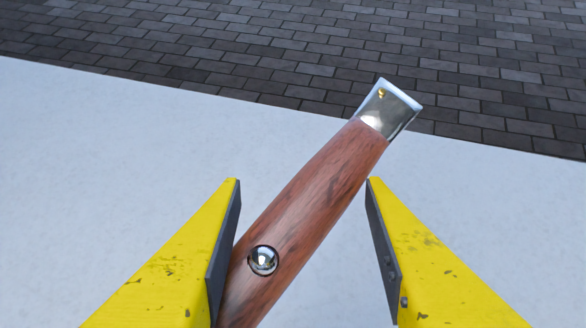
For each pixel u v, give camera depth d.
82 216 0.485
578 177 0.533
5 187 0.515
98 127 0.594
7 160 0.547
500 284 0.429
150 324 0.090
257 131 0.590
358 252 0.454
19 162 0.545
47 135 0.582
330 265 0.443
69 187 0.516
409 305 0.099
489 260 0.448
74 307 0.409
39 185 0.518
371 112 0.170
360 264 0.444
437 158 0.555
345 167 0.156
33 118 0.607
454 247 0.459
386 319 0.403
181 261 0.110
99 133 0.585
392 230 0.124
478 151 0.565
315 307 0.411
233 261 0.141
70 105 0.628
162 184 0.520
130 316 0.092
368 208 0.152
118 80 0.673
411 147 0.569
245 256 0.141
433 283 0.102
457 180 0.528
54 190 0.512
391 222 0.128
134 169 0.538
